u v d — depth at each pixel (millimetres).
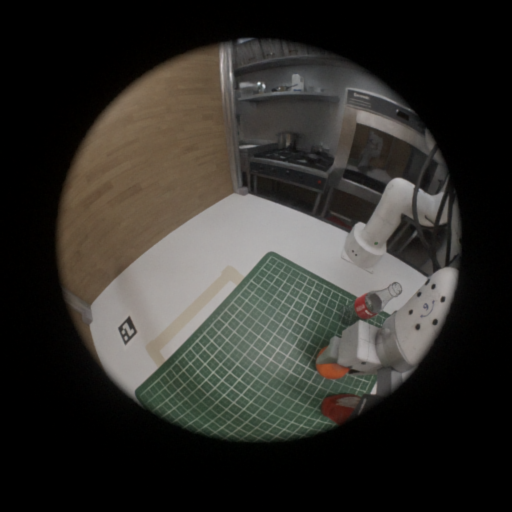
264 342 242
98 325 202
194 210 544
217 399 152
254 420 119
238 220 528
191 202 513
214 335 251
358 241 337
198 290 329
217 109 372
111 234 286
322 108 942
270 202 618
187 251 422
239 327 265
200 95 288
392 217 232
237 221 523
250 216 544
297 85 796
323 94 700
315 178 960
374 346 93
